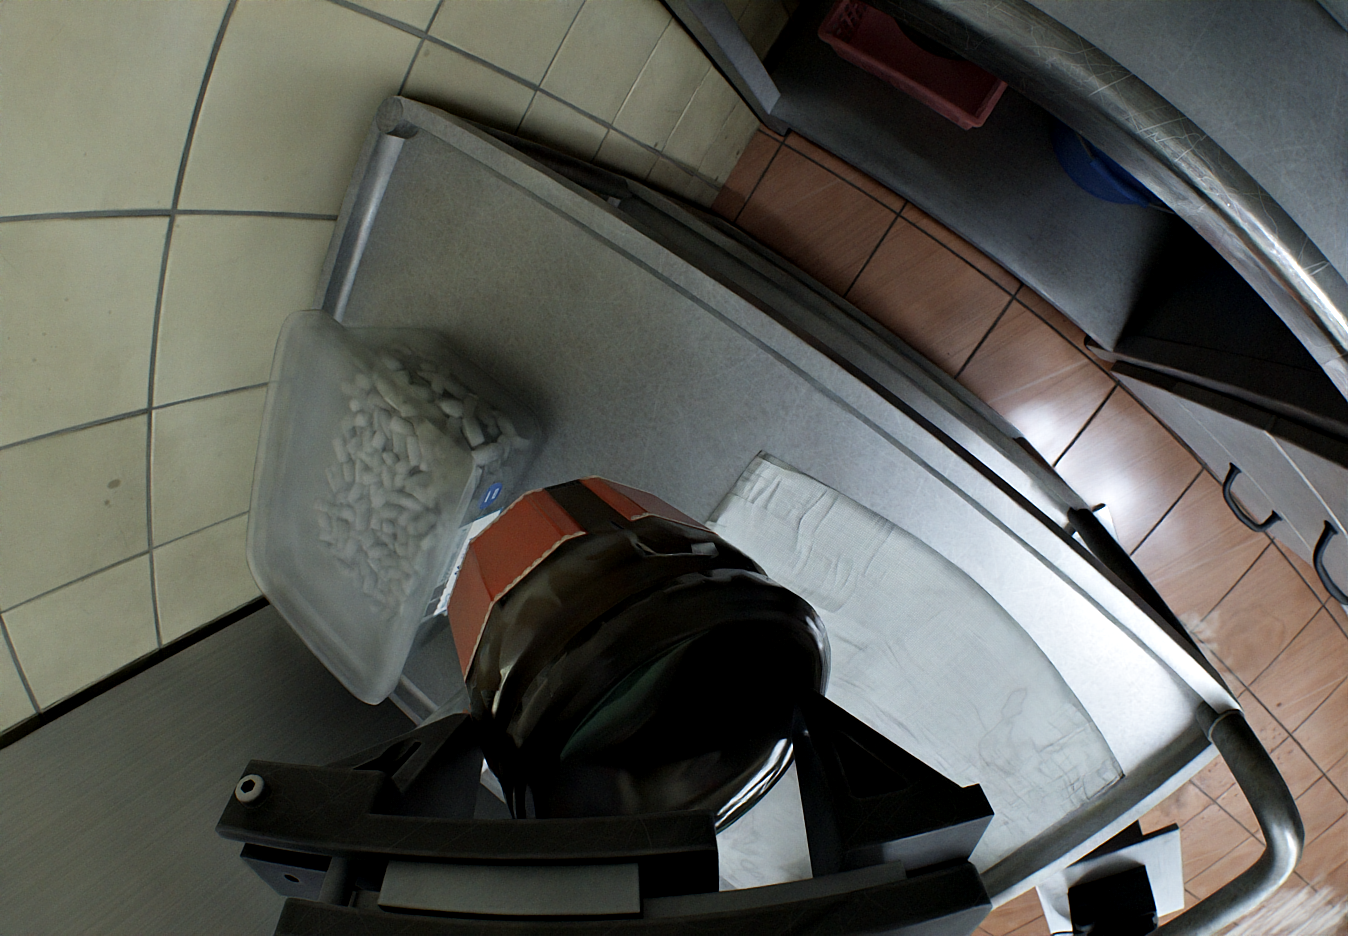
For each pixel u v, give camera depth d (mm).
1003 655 270
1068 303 724
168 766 382
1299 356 325
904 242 941
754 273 591
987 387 949
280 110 293
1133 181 486
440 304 347
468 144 292
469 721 131
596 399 322
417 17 327
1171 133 155
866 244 967
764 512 301
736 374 289
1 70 127
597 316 309
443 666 437
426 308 352
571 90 521
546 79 482
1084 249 695
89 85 175
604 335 310
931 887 63
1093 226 681
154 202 254
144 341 302
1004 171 711
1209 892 934
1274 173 140
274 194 331
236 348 381
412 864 73
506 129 488
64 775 304
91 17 152
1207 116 147
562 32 452
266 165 311
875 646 296
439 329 352
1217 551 831
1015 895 281
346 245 351
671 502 321
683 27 589
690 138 799
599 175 537
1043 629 260
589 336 314
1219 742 205
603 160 658
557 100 519
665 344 299
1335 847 749
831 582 297
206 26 212
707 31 532
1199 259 588
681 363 298
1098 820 259
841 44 663
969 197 741
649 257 271
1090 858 457
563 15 437
